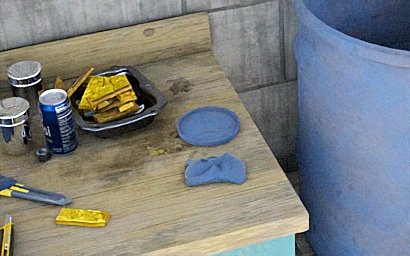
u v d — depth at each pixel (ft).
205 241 5.051
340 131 5.745
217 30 6.819
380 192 5.786
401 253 6.004
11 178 5.463
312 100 5.908
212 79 6.358
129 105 5.877
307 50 5.763
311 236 6.633
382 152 5.599
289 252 5.344
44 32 6.427
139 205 5.313
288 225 5.162
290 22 6.959
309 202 6.480
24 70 6.019
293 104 7.413
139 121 5.864
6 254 4.985
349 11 6.745
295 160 7.752
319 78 5.704
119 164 5.643
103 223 5.178
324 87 5.666
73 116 5.834
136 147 5.774
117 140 5.848
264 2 6.808
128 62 6.542
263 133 7.493
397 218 5.847
